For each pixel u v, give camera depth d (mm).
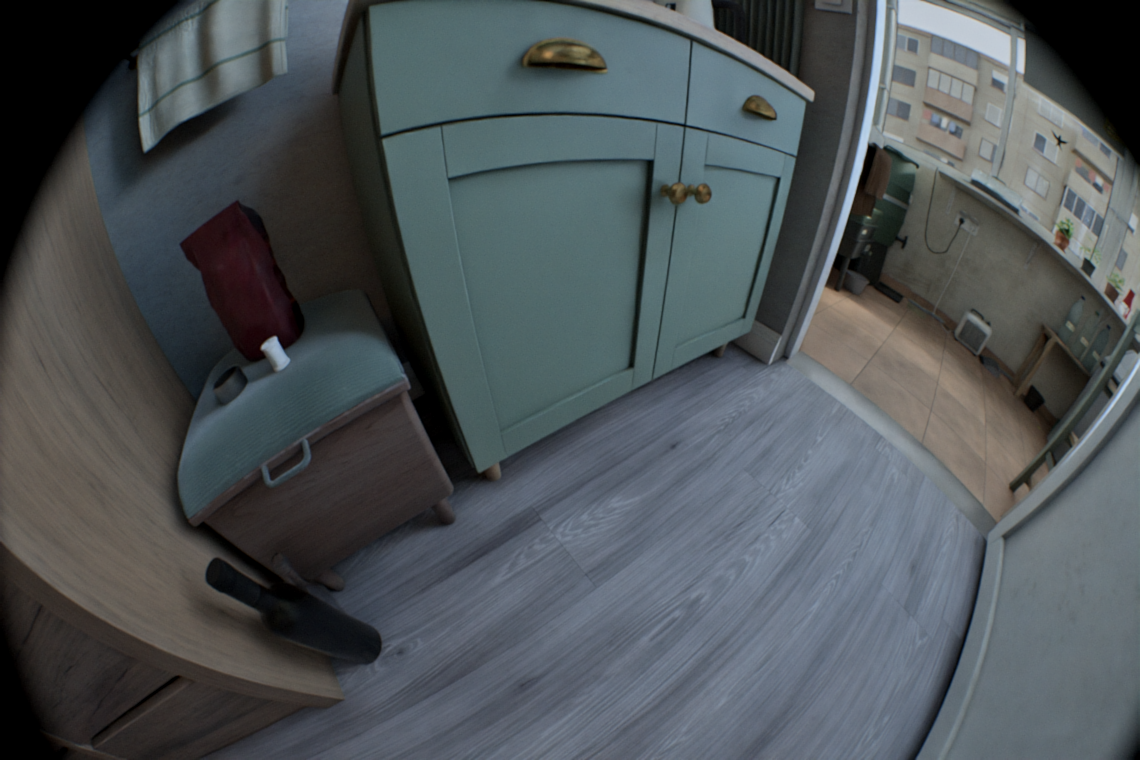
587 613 513
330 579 469
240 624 259
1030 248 645
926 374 1006
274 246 381
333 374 296
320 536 387
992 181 642
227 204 260
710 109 318
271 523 317
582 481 668
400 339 682
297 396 277
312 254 446
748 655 463
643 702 426
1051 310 686
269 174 285
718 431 755
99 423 102
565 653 473
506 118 225
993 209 744
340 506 386
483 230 310
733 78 284
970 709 251
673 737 391
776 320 843
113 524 105
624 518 619
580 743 387
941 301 1409
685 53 232
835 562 553
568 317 469
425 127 203
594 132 282
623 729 401
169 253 217
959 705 275
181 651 140
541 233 353
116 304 117
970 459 722
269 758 277
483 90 190
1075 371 646
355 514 412
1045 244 496
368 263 539
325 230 434
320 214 407
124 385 148
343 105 243
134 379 169
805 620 490
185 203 190
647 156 339
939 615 452
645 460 701
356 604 493
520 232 337
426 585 528
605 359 580
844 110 356
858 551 564
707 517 621
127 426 151
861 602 498
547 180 307
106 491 104
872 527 595
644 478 674
